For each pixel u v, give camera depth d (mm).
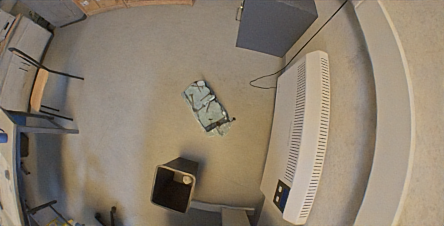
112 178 963
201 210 963
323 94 474
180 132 1033
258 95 1082
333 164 410
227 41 1131
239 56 1117
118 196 944
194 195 978
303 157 484
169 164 737
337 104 452
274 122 839
